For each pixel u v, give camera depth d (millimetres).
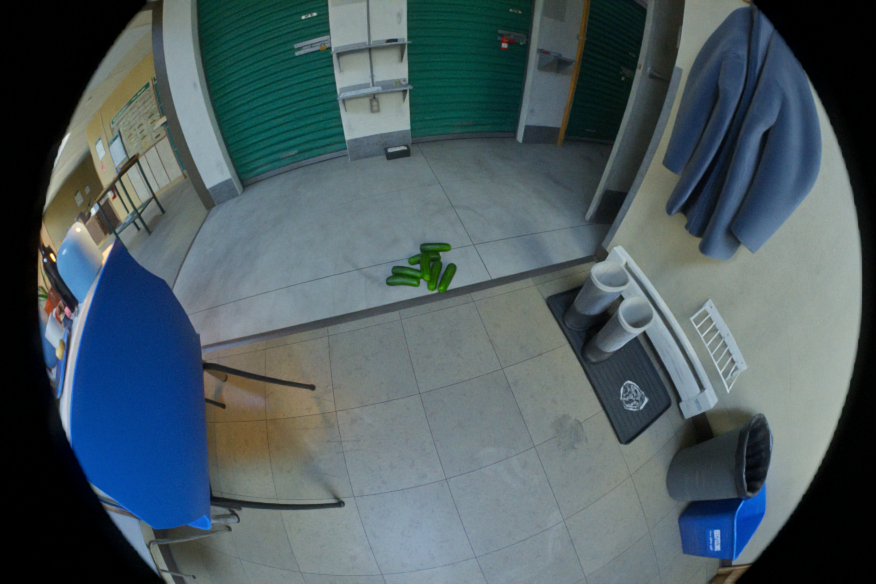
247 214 1451
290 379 799
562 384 829
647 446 639
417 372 857
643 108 800
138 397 119
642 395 769
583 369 862
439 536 507
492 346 926
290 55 1083
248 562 277
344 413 747
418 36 1304
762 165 224
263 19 736
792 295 233
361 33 1081
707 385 579
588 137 2452
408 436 717
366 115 1603
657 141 660
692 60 326
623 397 774
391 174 1695
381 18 1029
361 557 430
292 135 1599
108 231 1571
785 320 261
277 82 1213
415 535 506
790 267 237
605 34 1367
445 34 1330
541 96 1812
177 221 1502
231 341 859
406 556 452
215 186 1454
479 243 1263
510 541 489
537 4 1103
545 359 893
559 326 981
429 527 527
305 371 826
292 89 1311
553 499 573
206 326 888
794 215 190
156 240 1345
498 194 1555
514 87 1828
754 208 290
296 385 697
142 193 1816
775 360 288
